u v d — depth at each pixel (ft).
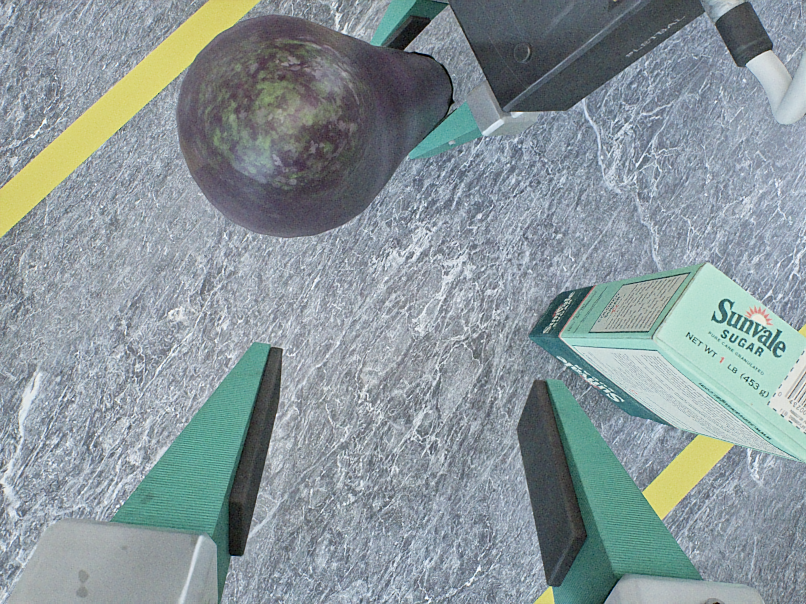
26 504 1.284
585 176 1.395
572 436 0.307
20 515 1.282
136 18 1.338
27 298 1.300
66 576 0.195
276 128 0.299
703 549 1.382
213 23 1.349
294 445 1.327
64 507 1.289
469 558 1.345
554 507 0.291
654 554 0.250
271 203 0.341
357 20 1.372
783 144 1.432
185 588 0.198
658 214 1.404
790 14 1.446
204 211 1.333
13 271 1.300
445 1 0.816
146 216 1.324
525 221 1.382
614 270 1.392
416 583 1.334
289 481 1.324
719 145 1.421
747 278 1.413
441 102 0.795
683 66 1.422
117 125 1.326
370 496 1.335
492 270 1.372
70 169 1.315
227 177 0.333
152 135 1.331
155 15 1.341
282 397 1.329
